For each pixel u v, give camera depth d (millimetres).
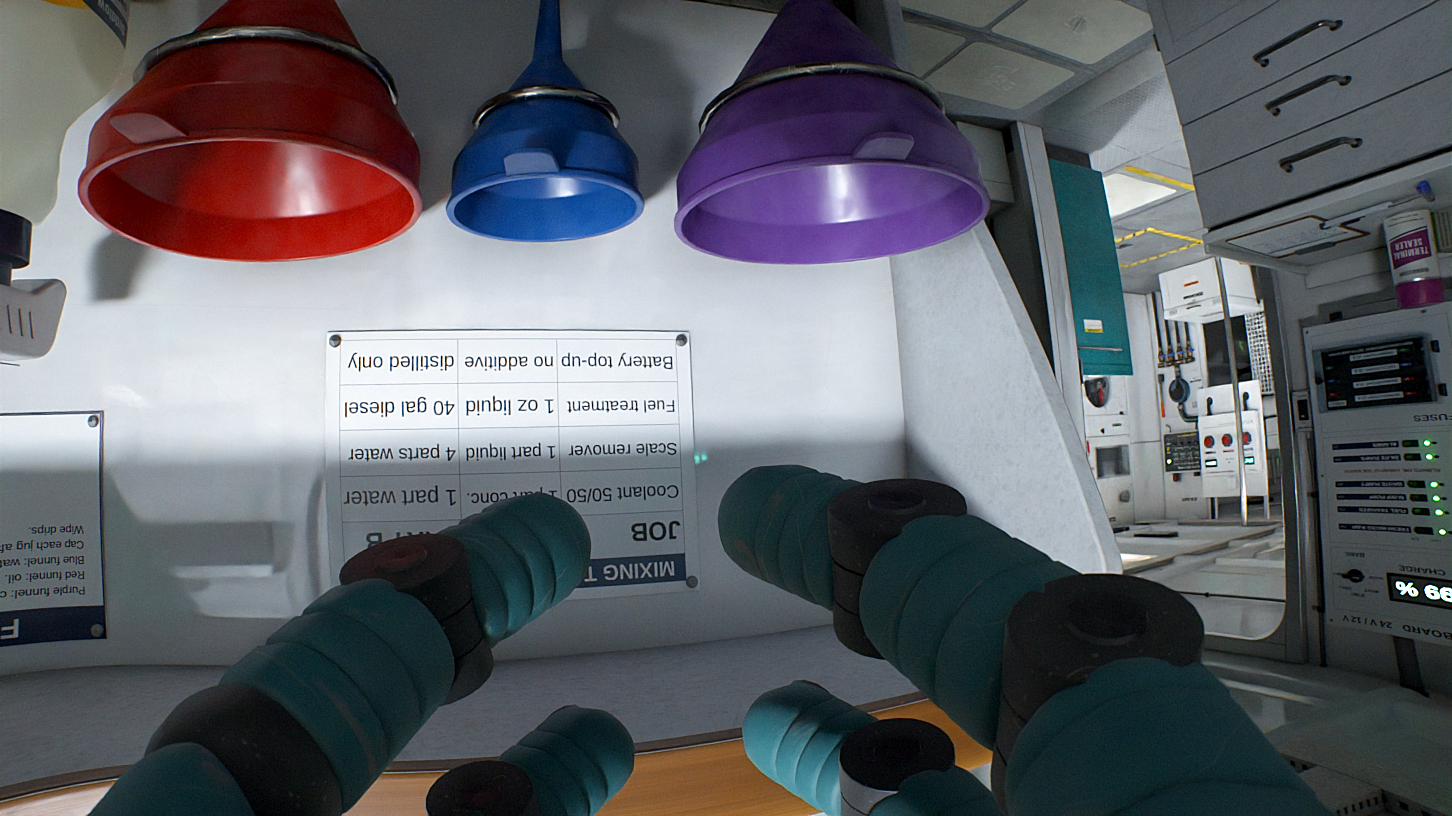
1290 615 1686
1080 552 314
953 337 404
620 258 410
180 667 306
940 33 2148
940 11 2019
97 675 281
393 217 331
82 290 313
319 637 68
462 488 370
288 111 220
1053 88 2467
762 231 425
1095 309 2917
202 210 315
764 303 434
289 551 341
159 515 319
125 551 310
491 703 288
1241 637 1845
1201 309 4837
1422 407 1327
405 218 320
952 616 67
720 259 428
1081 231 2942
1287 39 1201
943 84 2497
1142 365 5877
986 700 60
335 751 60
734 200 411
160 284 328
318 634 69
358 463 355
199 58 216
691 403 412
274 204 338
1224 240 1446
